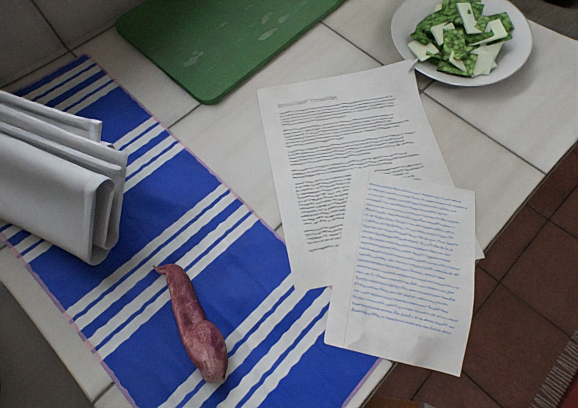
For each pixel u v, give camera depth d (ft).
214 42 1.814
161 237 1.444
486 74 1.722
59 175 1.202
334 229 1.461
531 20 1.921
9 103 1.318
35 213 1.310
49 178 1.220
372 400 2.195
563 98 1.729
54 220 1.289
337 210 1.495
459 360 1.325
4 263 1.404
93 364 1.265
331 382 1.244
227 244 1.434
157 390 1.231
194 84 1.709
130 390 1.230
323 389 1.235
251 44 1.811
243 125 1.664
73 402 1.345
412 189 1.535
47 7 1.694
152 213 1.485
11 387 1.369
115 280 1.376
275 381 1.241
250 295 1.356
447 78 1.706
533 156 1.606
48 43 1.782
